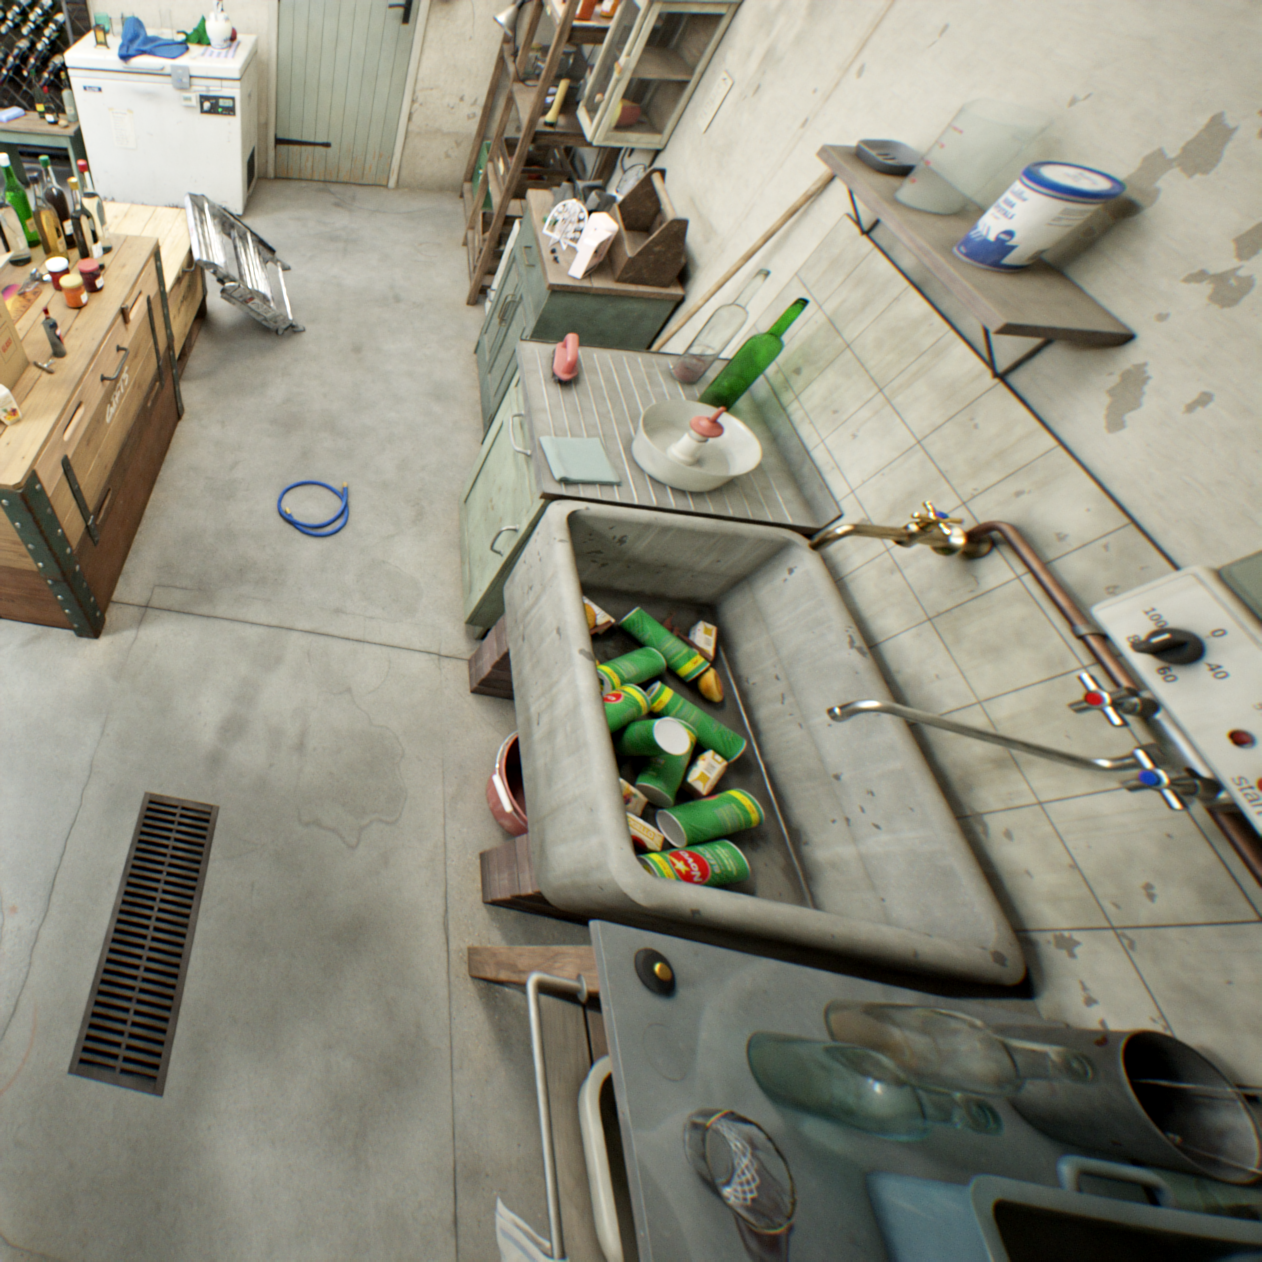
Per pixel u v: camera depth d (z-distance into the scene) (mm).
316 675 1964
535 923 1559
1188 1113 689
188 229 2722
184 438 2659
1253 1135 638
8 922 1555
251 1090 1364
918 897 960
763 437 1478
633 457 1434
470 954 1495
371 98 3838
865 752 1074
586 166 3049
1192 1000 717
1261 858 664
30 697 1919
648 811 1222
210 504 2421
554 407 1545
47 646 2029
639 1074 782
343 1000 1459
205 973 1489
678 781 1205
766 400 1520
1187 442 795
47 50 3791
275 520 2371
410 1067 1389
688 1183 725
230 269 3555
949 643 1031
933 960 845
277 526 2352
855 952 857
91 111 3572
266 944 1524
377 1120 1337
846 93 1443
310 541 2307
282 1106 1349
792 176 1578
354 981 1481
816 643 1201
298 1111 1345
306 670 1975
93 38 3528
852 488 1252
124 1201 1265
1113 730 818
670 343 2025
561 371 1575
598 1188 1112
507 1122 1340
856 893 1053
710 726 1266
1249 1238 577
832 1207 715
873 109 1360
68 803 1727
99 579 1989
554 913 1493
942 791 1012
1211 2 829
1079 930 825
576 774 1052
